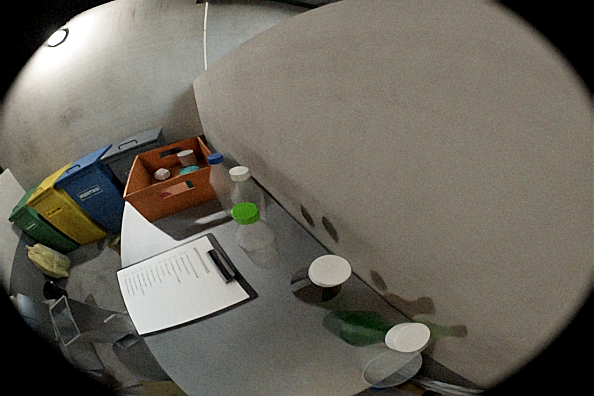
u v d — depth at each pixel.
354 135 0.175
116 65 0.477
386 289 0.252
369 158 0.175
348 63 0.120
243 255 0.350
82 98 0.472
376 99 0.128
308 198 0.338
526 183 0.054
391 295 0.246
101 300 0.494
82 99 0.479
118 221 1.025
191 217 0.432
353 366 0.132
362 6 0.050
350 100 0.151
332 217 0.298
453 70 0.059
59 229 0.568
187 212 0.447
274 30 0.145
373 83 0.118
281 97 0.240
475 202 0.097
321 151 0.236
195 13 0.412
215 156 0.306
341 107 0.166
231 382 0.086
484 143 0.074
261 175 0.516
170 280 0.268
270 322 0.225
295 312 0.246
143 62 0.623
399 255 0.198
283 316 0.238
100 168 0.733
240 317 0.228
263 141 0.383
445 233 0.131
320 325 0.222
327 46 0.119
